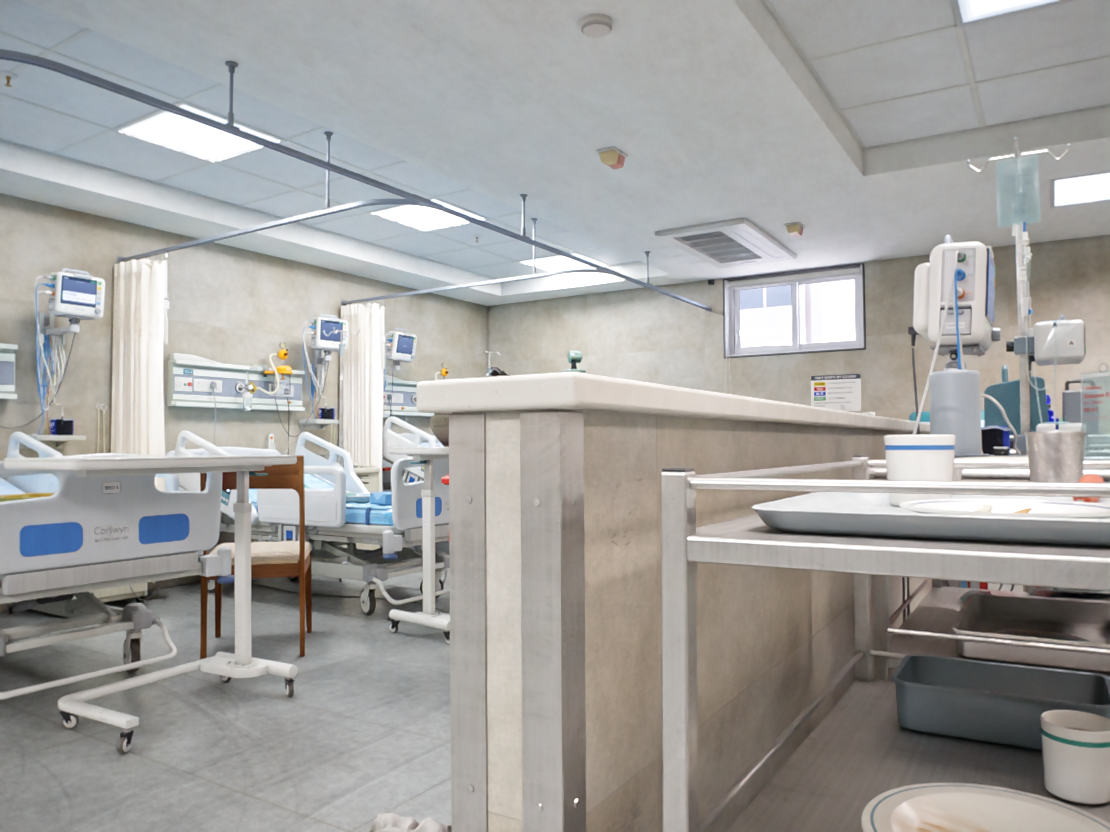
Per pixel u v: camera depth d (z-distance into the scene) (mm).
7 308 4558
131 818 2002
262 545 3840
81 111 3800
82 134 4083
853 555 619
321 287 6568
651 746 853
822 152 4033
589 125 3687
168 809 2057
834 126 3834
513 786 726
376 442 6486
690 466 955
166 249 4849
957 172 4321
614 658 786
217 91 3622
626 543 811
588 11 2702
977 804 815
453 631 762
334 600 4917
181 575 3158
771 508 706
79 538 2780
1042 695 1145
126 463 2452
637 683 827
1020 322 2372
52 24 2998
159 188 4883
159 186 4883
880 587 1464
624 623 805
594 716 750
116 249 5114
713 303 7165
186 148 4306
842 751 1034
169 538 3070
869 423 1719
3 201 4543
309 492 4425
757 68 3121
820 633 1458
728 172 4336
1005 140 4027
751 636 1132
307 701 2957
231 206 5320
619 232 5567
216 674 3306
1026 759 993
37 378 4694
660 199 4817
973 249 1826
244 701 2954
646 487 853
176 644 3809
